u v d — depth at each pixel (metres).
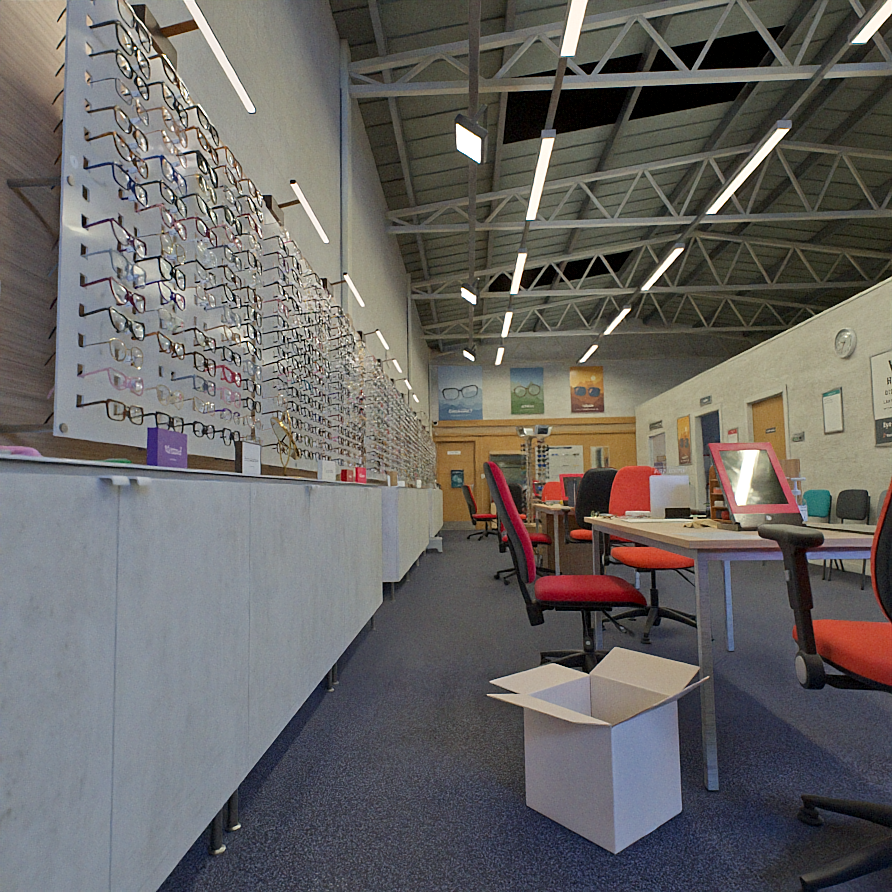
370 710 2.423
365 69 4.517
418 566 7.125
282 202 2.973
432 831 1.551
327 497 2.463
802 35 5.339
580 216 8.074
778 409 7.588
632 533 2.352
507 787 1.775
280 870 1.400
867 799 1.673
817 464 6.669
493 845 1.485
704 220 6.727
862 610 4.201
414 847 1.482
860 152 6.712
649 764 1.544
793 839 1.489
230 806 1.575
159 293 1.492
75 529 0.885
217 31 2.218
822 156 6.949
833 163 6.761
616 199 7.973
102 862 0.934
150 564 1.091
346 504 2.841
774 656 3.098
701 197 8.377
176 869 1.410
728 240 9.418
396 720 2.312
